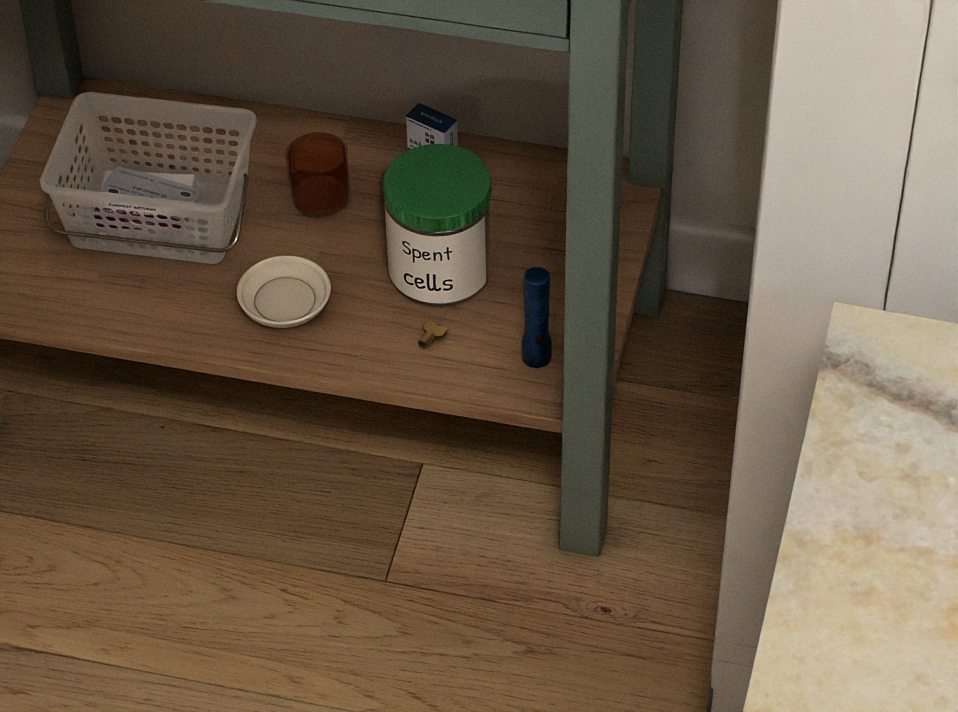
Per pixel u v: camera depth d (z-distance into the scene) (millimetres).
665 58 2319
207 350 2307
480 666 2292
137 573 2369
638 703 2263
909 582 1461
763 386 1811
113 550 2388
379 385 2276
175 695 2274
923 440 1534
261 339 2316
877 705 1403
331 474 2448
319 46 2487
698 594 2345
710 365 2539
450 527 2402
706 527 2399
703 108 2431
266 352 2305
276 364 2295
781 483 1887
